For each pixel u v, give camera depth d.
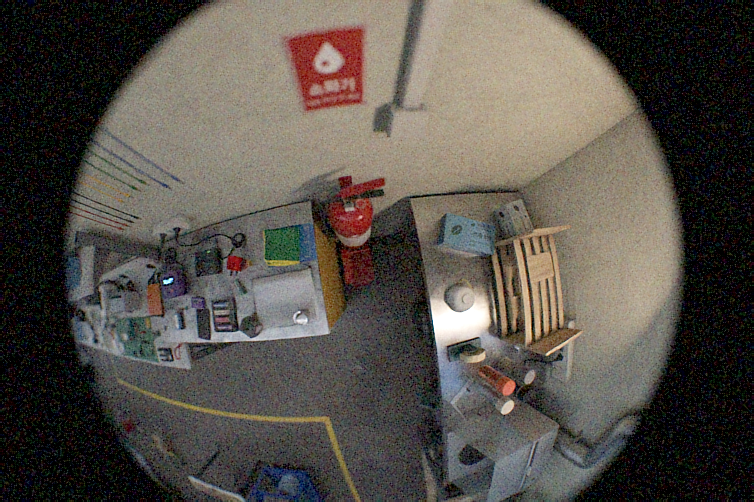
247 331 0.610
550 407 0.692
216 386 1.417
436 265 0.818
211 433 1.329
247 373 1.460
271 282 0.663
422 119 0.353
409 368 1.539
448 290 0.808
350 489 1.349
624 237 0.353
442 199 0.850
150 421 1.206
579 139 0.398
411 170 0.645
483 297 0.814
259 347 1.495
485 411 0.753
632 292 0.326
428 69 0.239
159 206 0.429
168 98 0.153
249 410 1.415
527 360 0.766
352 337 1.546
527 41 0.144
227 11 0.072
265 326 0.662
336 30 0.163
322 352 1.521
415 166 0.621
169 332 0.628
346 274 1.341
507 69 0.226
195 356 0.828
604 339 0.444
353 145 0.471
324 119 0.360
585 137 0.377
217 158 0.368
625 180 0.297
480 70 0.244
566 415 0.559
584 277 0.568
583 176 0.485
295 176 0.558
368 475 1.388
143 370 1.324
